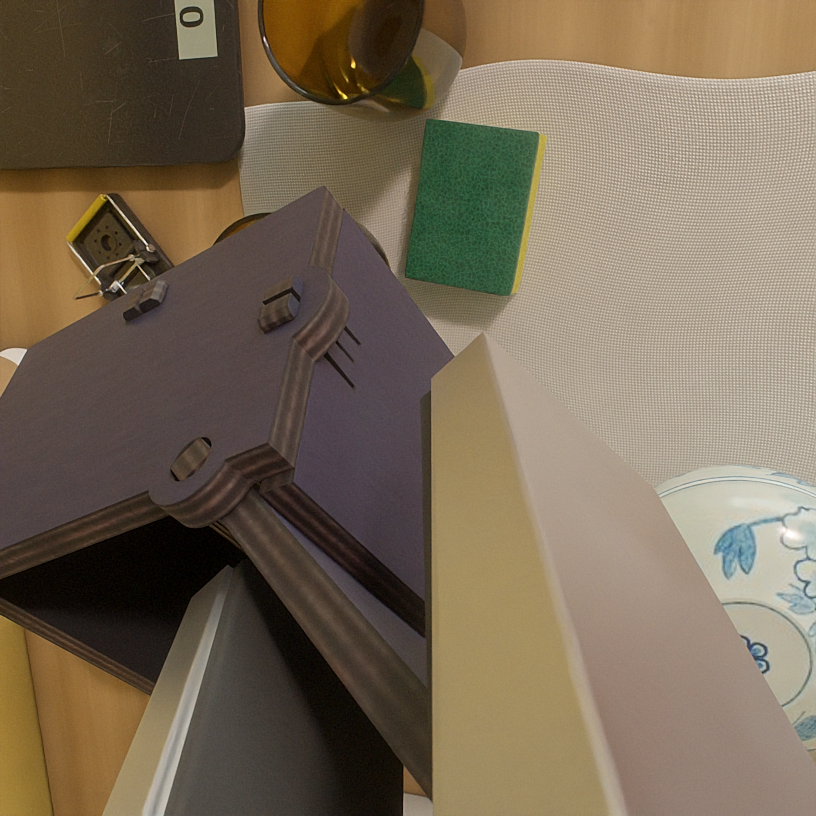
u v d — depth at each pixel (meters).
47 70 0.461
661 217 0.386
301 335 0.070
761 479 0.343
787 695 0.325
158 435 0.071
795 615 0.316
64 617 0.095
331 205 0.086
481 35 0.392
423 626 0.078
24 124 0.476
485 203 0.389
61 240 0.511
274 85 0.435
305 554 0.056
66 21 0.448
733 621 0.324
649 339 0.403
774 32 0.351
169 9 0.425
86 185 0.494
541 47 0.385
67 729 0.636
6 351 0.525
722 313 0.388
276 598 0.068
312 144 0.436
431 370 0.096
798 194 0.364
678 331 0.397
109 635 0.100
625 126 0.381
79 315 0.522
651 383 0.409
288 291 0.073
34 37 0.458
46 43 0.456
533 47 0.386
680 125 0.372
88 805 0.652
